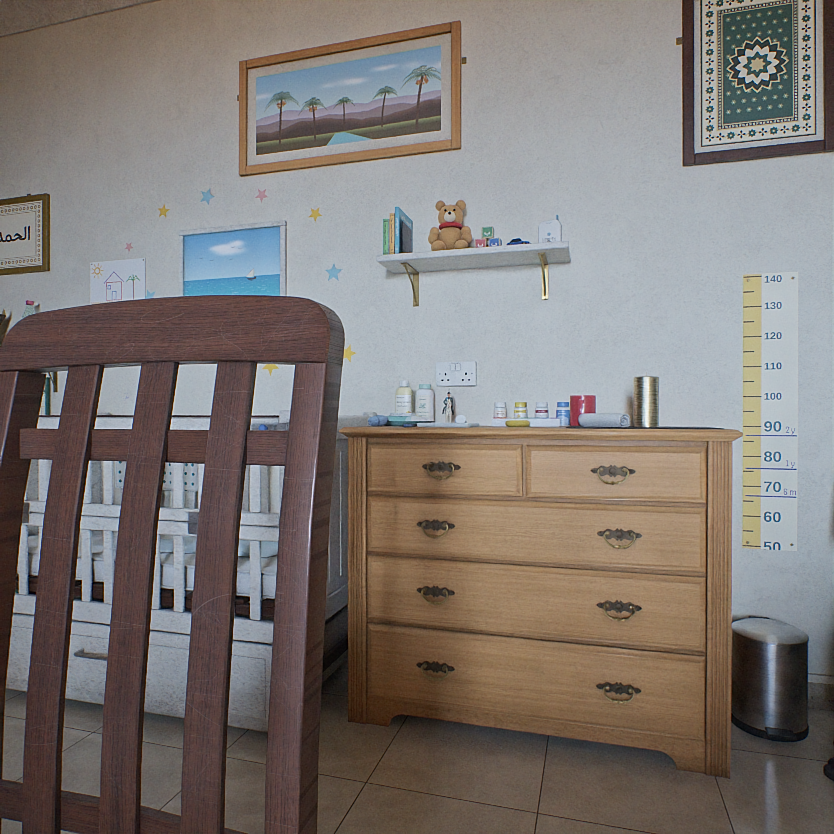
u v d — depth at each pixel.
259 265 2.475
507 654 1.709
